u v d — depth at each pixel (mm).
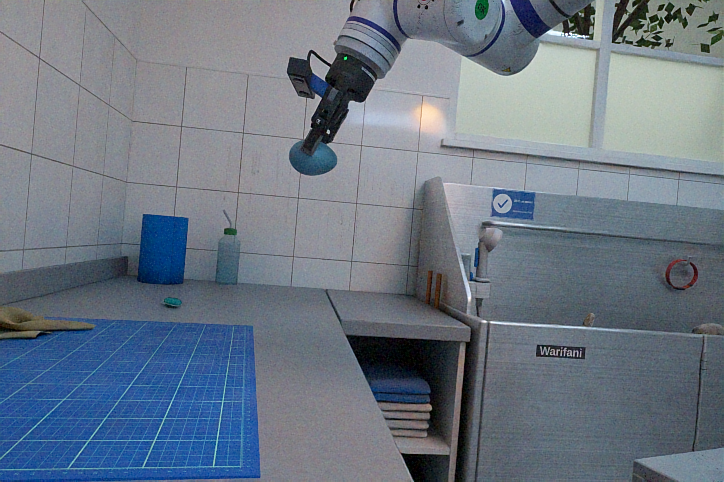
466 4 695
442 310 1457
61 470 364
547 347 1185
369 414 540
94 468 371
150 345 749
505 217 1814
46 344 705
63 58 1178
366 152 1780
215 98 1715
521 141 1908
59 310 970
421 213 1807
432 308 1469
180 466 385
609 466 1208
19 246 1058
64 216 1249
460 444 1221
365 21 794
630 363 1212
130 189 1685
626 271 1874
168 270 1500
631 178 1904
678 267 1895
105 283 1415
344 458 428
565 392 1192
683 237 1901
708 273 1915
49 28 1104
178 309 1092
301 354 781
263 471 393
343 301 1458
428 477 1360
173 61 1702
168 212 1701
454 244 1405
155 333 831
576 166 1877
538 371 1183
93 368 613
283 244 1749
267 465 404
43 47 1086
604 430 1205
